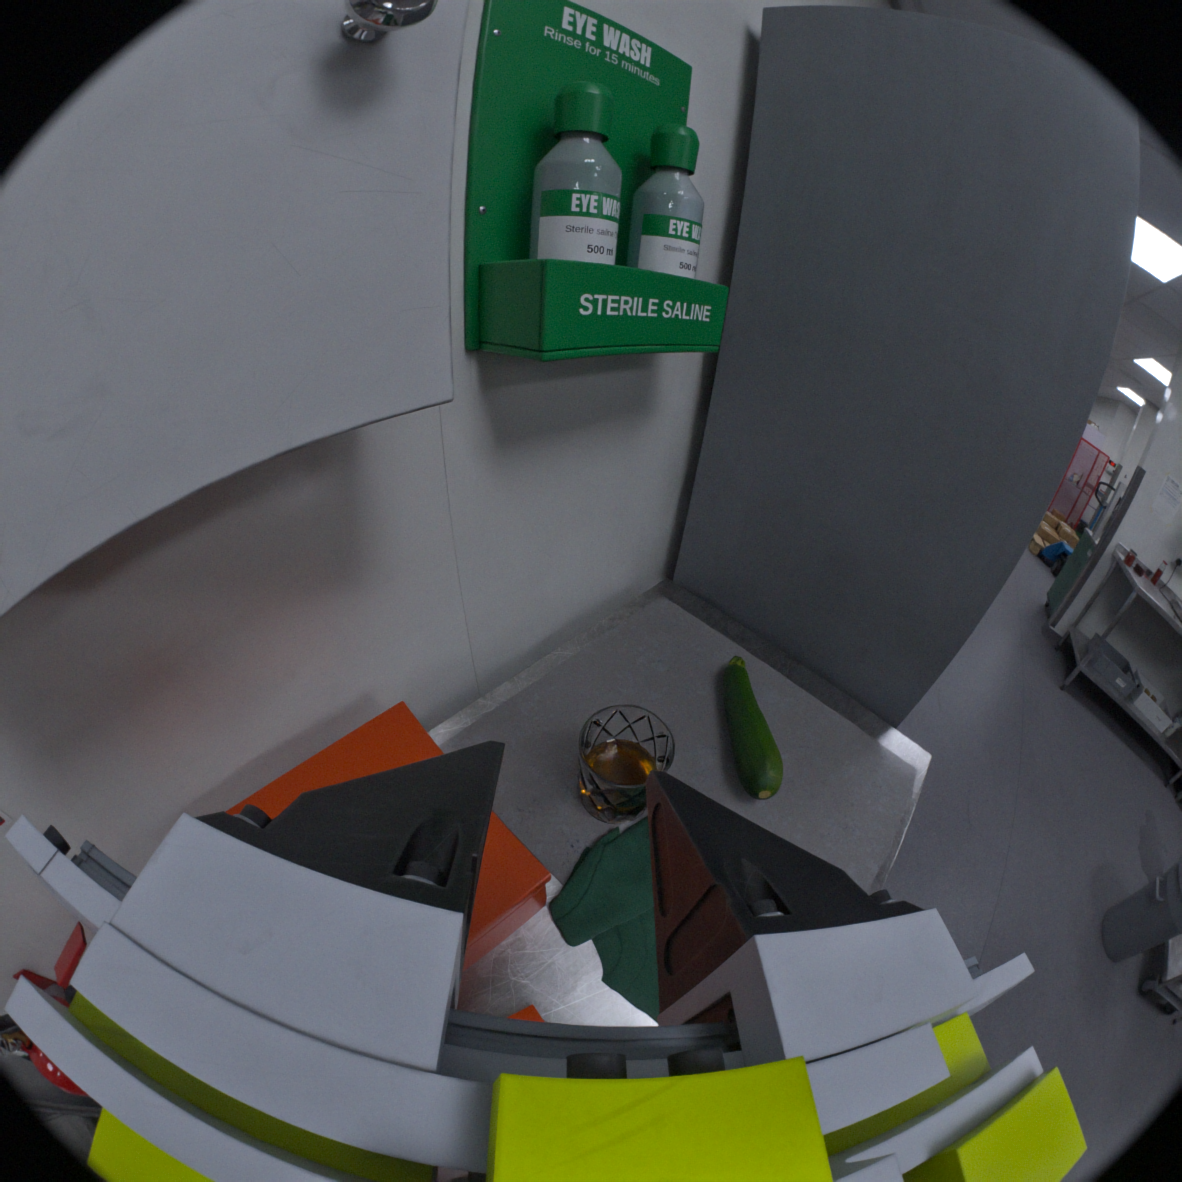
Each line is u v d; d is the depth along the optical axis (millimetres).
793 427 489
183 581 230
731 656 597
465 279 266
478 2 86
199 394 101
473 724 487
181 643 246
